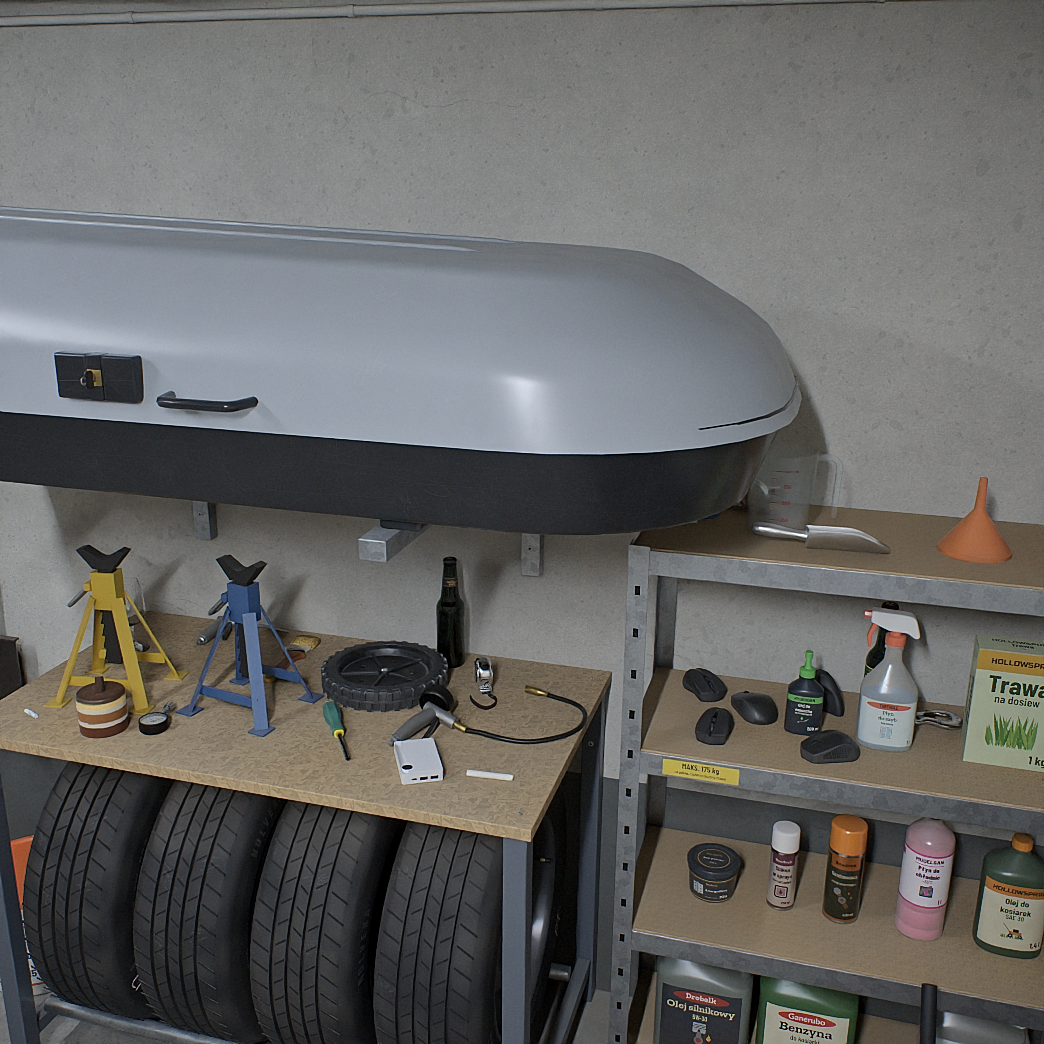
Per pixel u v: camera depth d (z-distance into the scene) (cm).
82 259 153.0
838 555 179.0
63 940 206.2
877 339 196.2
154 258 150.7
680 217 199.6
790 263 196.6
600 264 149.8
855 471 203.9
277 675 216.2
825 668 216.4
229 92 216.5
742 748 193.3
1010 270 187.1
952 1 178.2
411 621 239.5
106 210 231.4
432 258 147.4
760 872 220.5
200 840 202.7
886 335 195.6
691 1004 217.2
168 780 217.8
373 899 198.9
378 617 241.5
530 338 132.5
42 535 260.8
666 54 192.4
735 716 204.7
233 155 220.1
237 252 150.2
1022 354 190.3
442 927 187.1
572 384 130.8
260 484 147.8
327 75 210.1
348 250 152.5
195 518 243.3
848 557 178.1
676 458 136.4
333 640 242.5
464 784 186.1
